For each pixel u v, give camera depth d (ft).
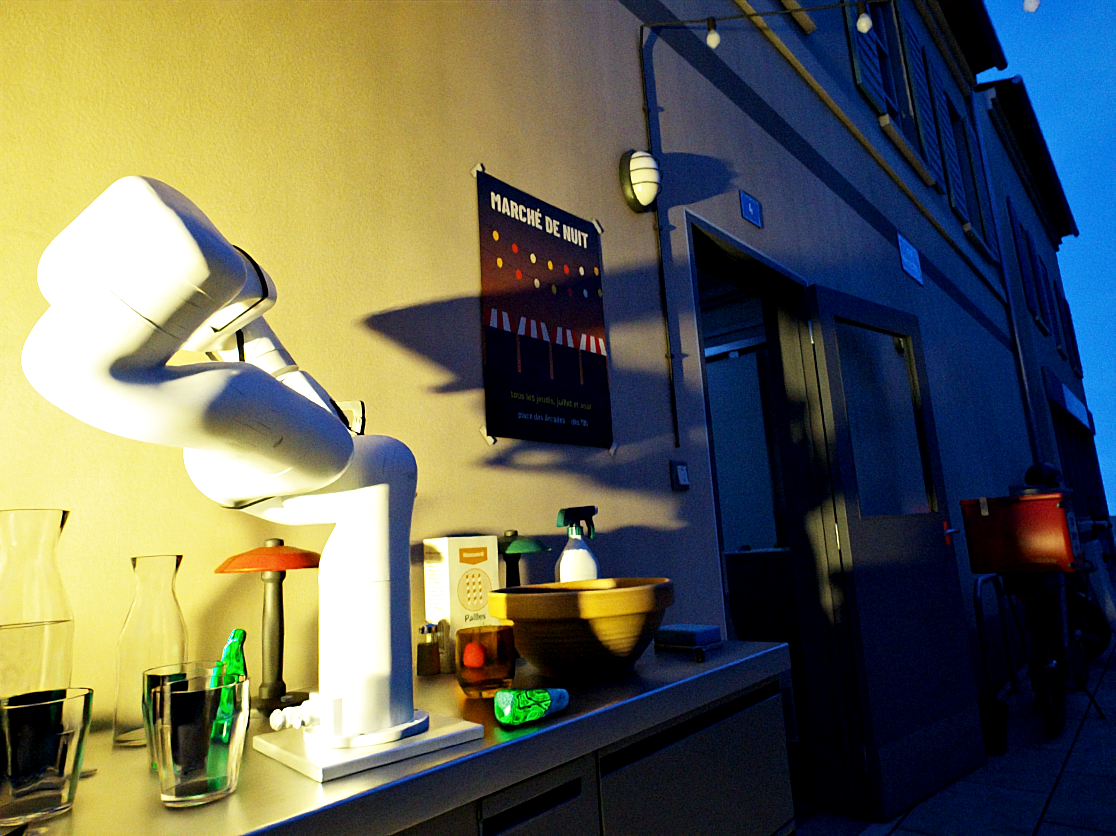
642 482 5.953
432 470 4.299
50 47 3.080
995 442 18.564
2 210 2.848
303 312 3.814
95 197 3.121
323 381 3.837
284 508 2.476
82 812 1.849
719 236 7.893
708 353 13.352
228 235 3.563
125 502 3.012
